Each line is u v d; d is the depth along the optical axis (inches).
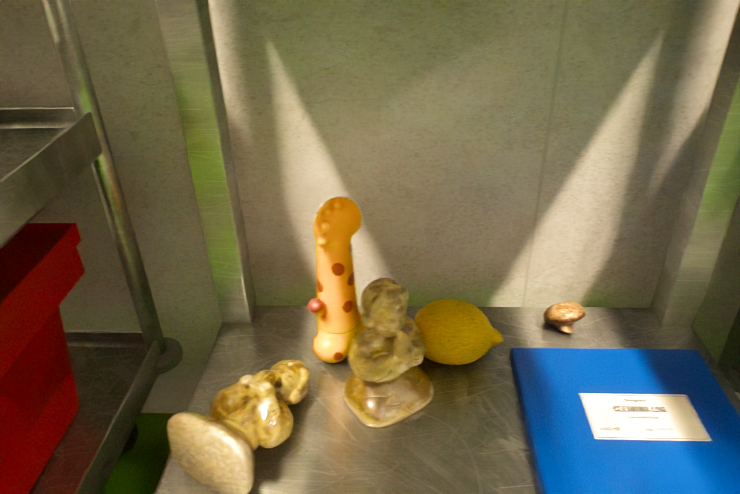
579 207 29.69
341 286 25.29
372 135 28.10
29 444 23.66
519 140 27.92
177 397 36.85
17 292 20.87
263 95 27.28
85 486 23.85
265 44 26.03
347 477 22.01
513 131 27.69
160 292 33.78
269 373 23.14
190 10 21.82
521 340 28.23
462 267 31.95
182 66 22.96
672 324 28.73
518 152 28.25
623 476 21.03
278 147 28.64
